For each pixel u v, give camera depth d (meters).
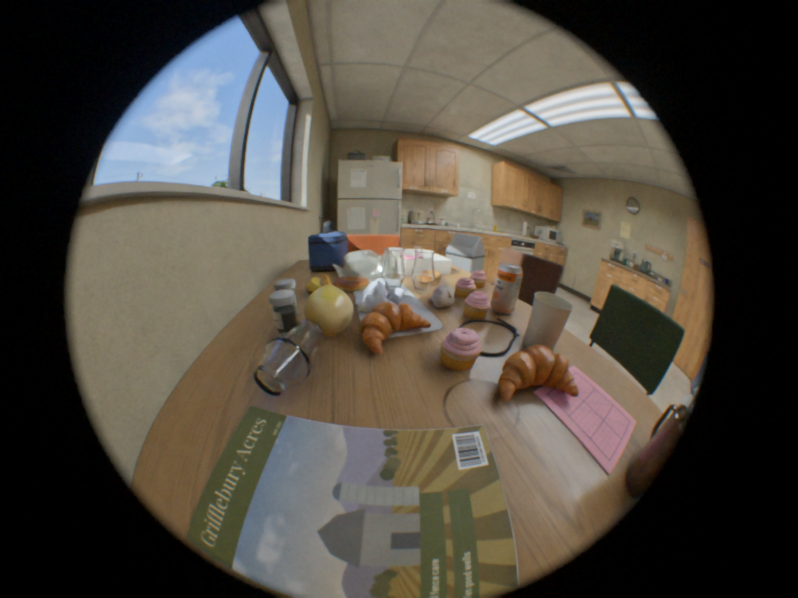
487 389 0.224
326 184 2.260
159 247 0.176
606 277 1.762
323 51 0.542
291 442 0.144
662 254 0.733
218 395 0.178
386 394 0.225
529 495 0.080
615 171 1.111
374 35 0.425
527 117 1.165
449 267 0.751
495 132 1.787
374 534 0.068
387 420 0.188
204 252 0.321
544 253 2.775
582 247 2.485
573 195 2.399
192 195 0.238
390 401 0.214
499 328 0.373
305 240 1.358
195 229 0.277
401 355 0.299
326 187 2.279
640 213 1.021
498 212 2.977
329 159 2.264
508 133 1.701
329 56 0.619
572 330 1.620
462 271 0.824
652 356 0.194
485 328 0.374
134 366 0.101
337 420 0.184
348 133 2.143
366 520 0.081
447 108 1.472
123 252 0.089
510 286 0.396
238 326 0.346
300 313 0.420
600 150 0.947
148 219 0.133
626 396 0.125
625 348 0.332
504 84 0.777
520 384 0.200
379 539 0.064
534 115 1.067
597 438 0.098
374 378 0.251
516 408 0.186
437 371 0.264
